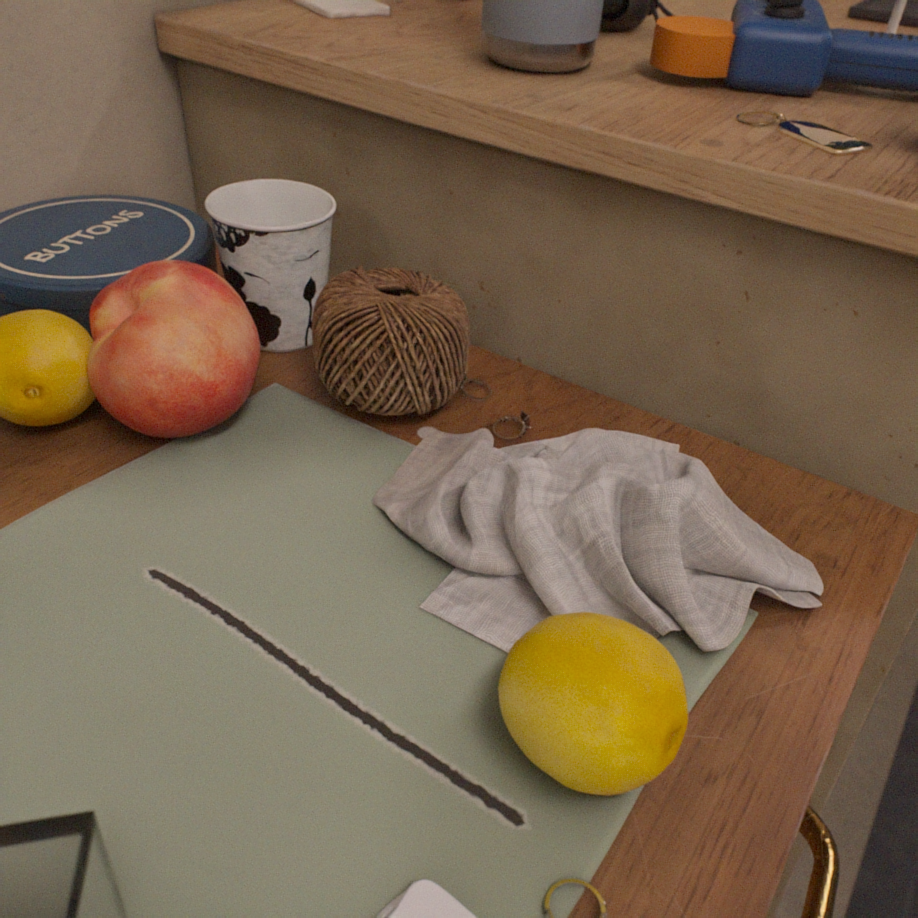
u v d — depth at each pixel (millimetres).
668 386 579
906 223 444
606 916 286
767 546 429
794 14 580
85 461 464
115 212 578
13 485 445
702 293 536
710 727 353
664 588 383
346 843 305
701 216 515
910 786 1226
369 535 430
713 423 573
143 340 432
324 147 650
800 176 463
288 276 530
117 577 398
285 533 427
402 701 353
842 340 503
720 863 309
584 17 581
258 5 713
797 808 328
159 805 313
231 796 317
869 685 600
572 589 387
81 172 664
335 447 486
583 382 616
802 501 473
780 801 329
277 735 337
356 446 487
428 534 409
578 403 538
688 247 528
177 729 337
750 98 579
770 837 318
